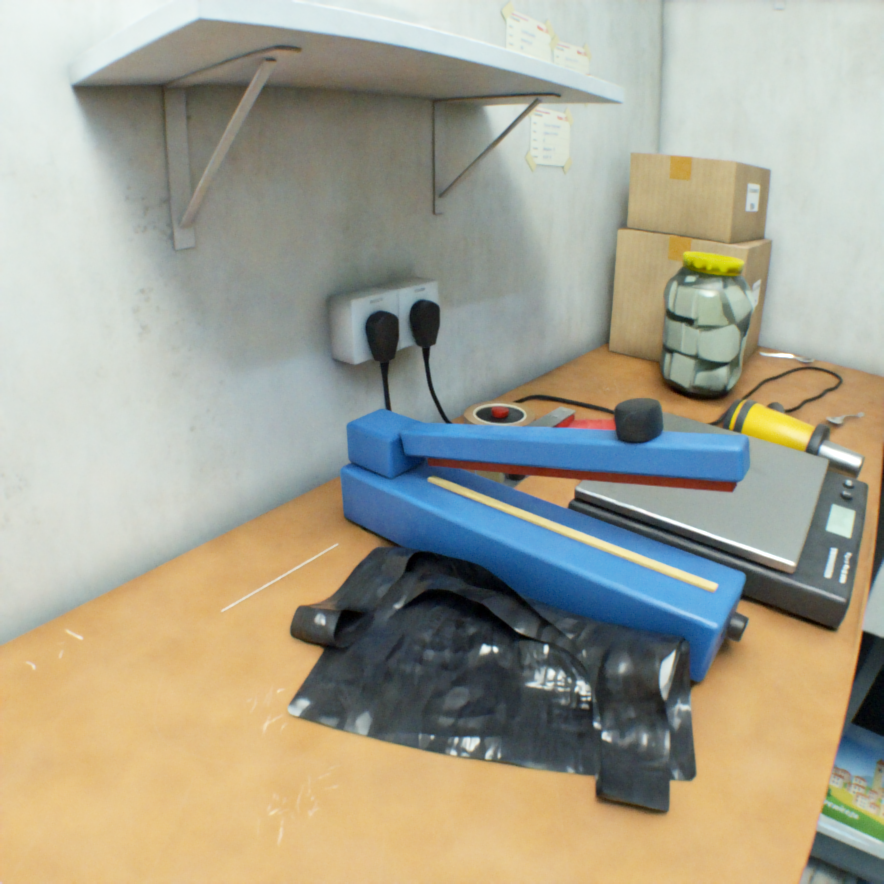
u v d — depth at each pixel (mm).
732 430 862
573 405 1059
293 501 768
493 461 579
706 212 1123
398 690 477
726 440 435
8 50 384
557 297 1208
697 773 394
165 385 606
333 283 751
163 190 540
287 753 423
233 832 356
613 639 468
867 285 1227
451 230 899
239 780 396
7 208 429
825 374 1250
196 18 297
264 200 636
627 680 431
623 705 433
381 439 651
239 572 631
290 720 453
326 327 763
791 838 333
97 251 507
